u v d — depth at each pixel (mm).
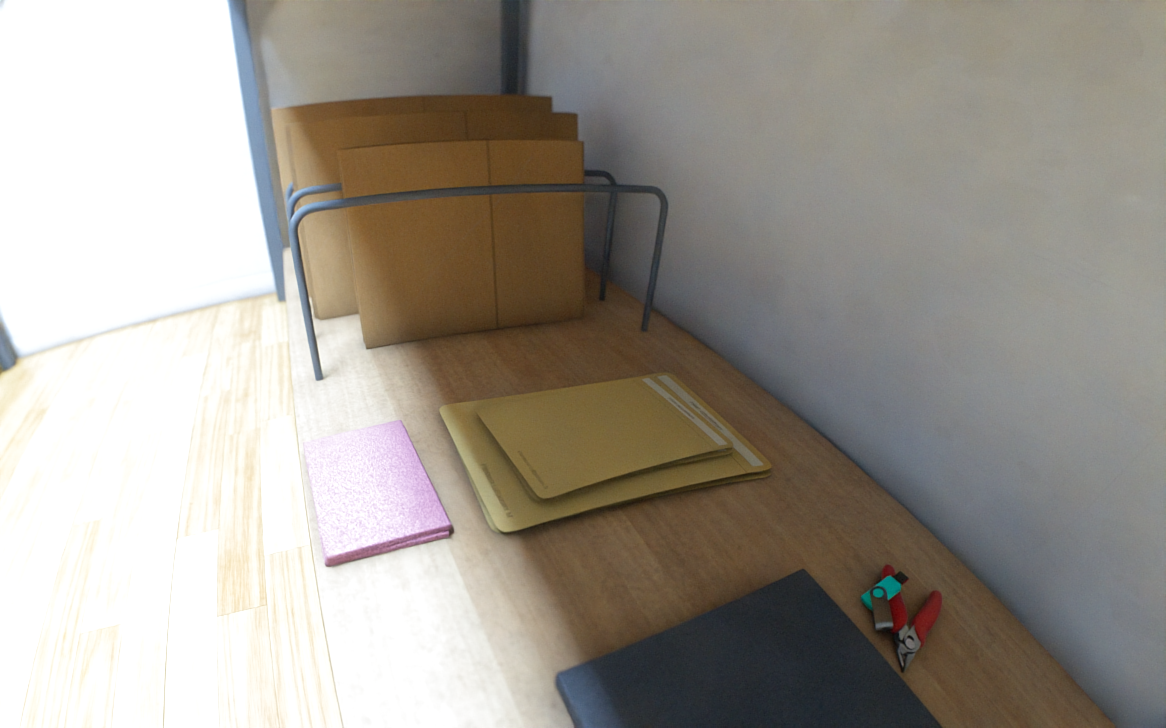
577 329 846
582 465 543
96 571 639
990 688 356
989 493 441
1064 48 238
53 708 487
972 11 289
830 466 587
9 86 787
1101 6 201
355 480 534
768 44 514
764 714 331
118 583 625
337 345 803
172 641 564
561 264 813
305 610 604
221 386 999
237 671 541
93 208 1060
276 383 998
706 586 454
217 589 623
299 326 867
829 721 323
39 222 1019
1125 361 282
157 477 787
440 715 369
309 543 683
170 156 1058
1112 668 326
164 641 564
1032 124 289
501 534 501
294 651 563
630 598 446
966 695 355
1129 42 196
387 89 1131
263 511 728
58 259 1100
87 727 476
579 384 709
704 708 338
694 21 606
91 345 1217
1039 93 272
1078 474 343
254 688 527
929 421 496
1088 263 289
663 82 722
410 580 460
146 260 1206
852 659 359
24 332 1177
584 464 544
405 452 568
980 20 286
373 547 472
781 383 712
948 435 476
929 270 443
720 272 765
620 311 913
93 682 516
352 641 414
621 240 995
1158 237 231
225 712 504
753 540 495
